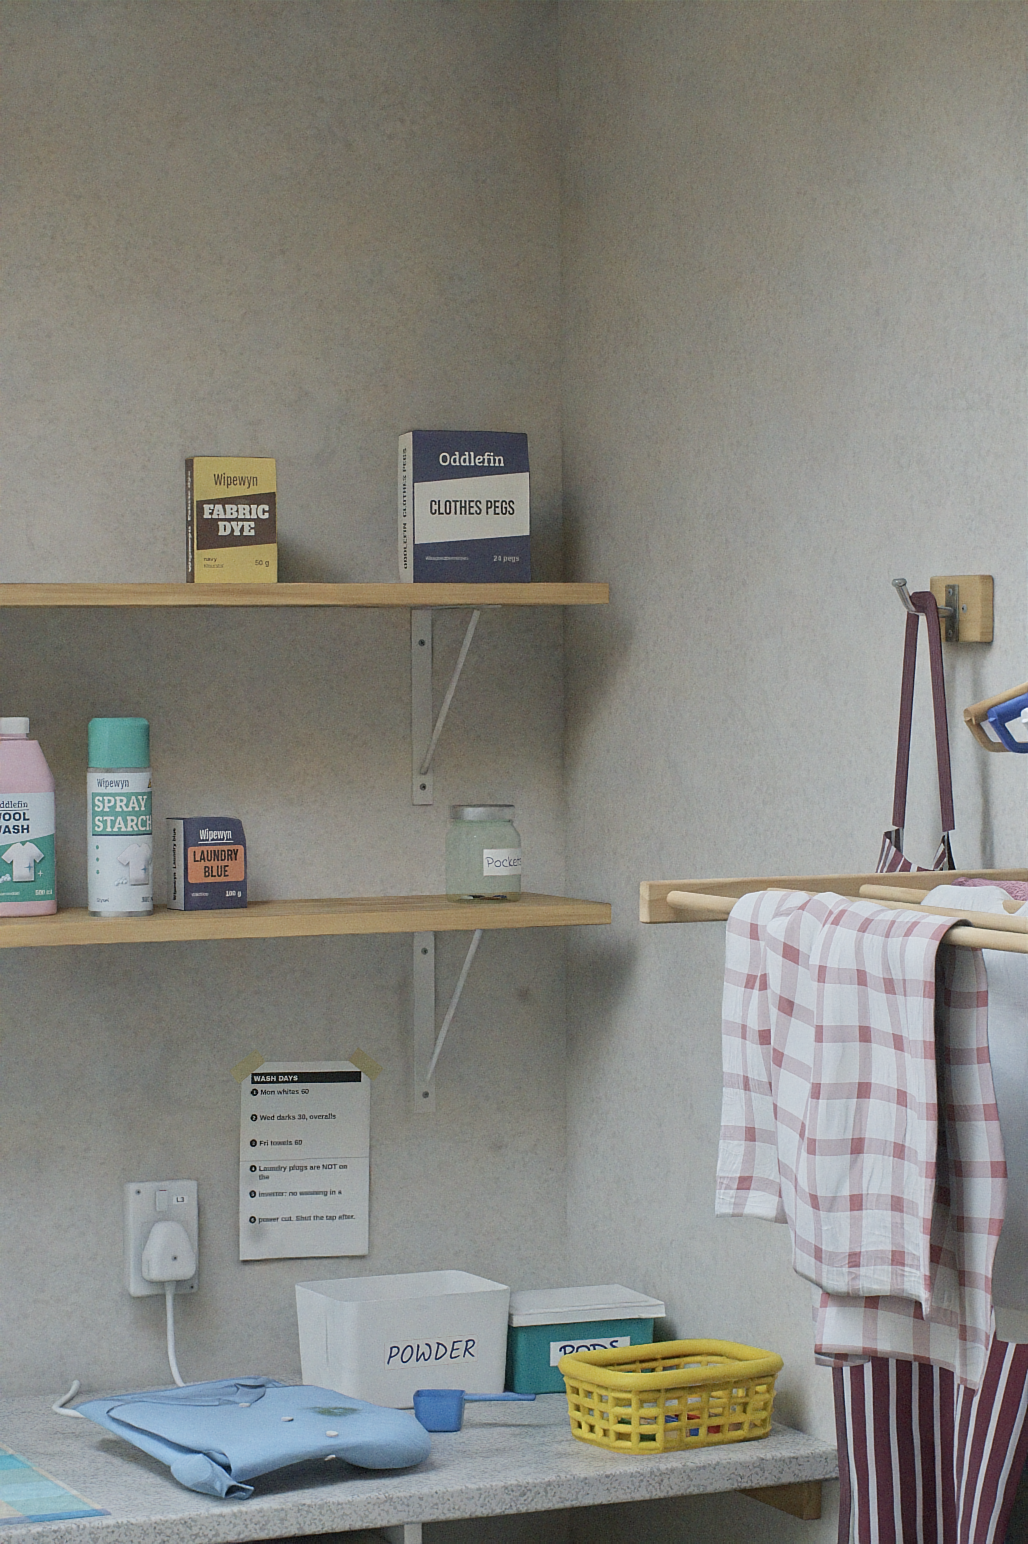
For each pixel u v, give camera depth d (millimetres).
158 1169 4157
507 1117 4318
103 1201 4134
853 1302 2929
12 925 3849
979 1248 2820
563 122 4304
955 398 3535
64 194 4089
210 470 4014
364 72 4220
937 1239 2912
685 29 4023
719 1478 3707
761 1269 3920
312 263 4202
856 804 3720
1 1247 4090
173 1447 3639
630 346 4158
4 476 4071
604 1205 4260
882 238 3653
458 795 4285
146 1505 3526
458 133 4266
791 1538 3871
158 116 4128
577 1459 3713
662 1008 4117
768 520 3875
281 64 4182
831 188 3742
